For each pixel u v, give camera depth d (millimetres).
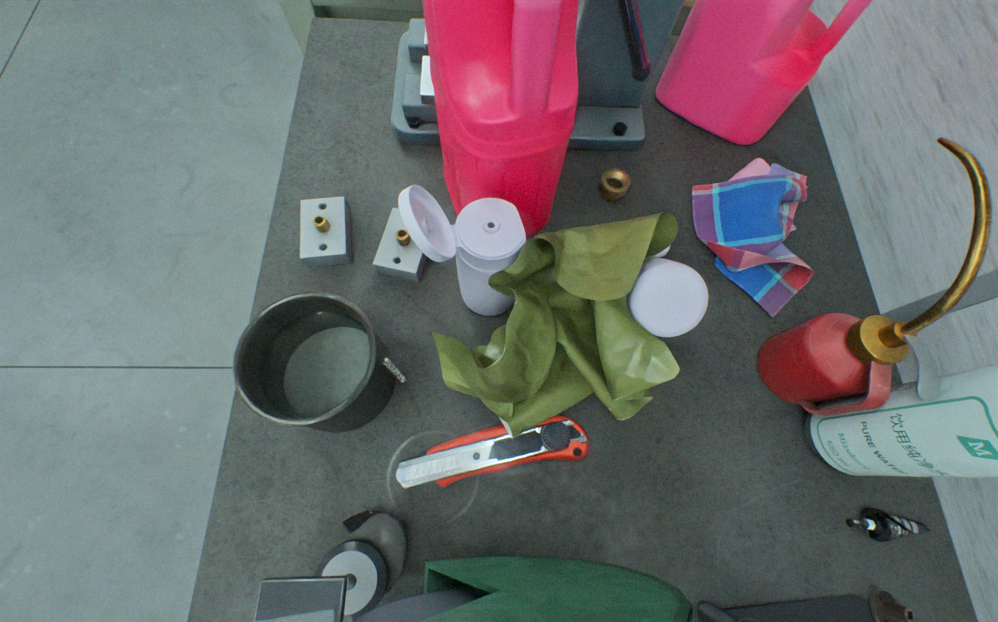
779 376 367
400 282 403
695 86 449
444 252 283
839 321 331
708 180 464
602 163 464
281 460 345
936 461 272
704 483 359
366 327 301
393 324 389
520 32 209
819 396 350
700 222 441
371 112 468
